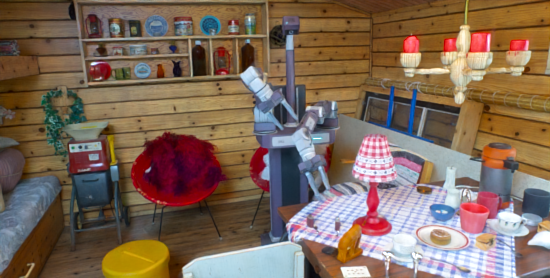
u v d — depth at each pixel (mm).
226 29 3287
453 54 1694
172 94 3272
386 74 3550
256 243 2849
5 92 2902
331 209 1701
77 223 3049
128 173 3299
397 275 1186
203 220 3273
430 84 2901
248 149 3608
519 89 2229
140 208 3395
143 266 1884
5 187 2633
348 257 1274
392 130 2938
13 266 2125
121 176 3287
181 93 3293
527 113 2195
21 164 2781
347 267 1241
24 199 2546
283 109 2232
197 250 2772
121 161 3260
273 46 3454
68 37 2955
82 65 2870
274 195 2340
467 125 2479
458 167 2253
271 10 3379
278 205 2357
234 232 3036
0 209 2346
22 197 2608
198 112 3376
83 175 2836
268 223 3177
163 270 1972
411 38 1544
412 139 2677
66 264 2627
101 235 3046
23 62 2600
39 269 2524
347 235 1264
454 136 2518
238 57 3223
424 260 1263
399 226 1513
